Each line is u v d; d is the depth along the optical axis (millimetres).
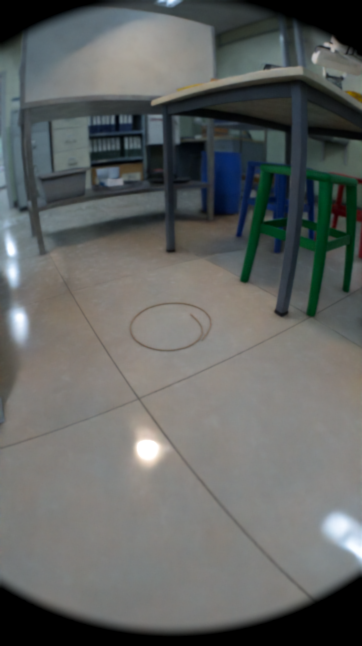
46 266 1281
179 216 2051
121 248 1439
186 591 253
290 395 582
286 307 845
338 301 937
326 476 400
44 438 493
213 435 509
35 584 235
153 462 461
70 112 1354
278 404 564
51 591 231
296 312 877
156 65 1182
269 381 625
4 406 556
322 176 670
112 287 1053
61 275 1174
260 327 811
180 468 449
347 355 680
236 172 1920
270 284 1052
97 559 295
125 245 1480
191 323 838
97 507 378
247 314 873
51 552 293
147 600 239
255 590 243
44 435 500
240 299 955
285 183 1200
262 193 872
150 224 1857
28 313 908
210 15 2245
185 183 1804
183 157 4296
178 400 590
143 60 1132
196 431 519
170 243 1331
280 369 657
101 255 1362
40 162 2787
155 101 973
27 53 813
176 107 941
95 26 879
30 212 1706
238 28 2571
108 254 1369
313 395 575
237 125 2083
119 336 790
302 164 613
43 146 2705
